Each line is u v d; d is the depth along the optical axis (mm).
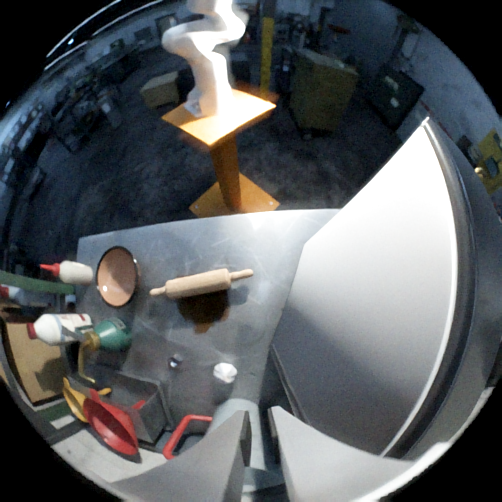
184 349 340
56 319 213
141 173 1515
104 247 397
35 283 215
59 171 1682
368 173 1520
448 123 678
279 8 2160
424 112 993
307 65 864
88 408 139
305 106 1198
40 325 156
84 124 1544
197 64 310
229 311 363
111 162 1591
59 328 208
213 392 313
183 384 316
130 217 1393
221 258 390
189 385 316
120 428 161
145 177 1499
